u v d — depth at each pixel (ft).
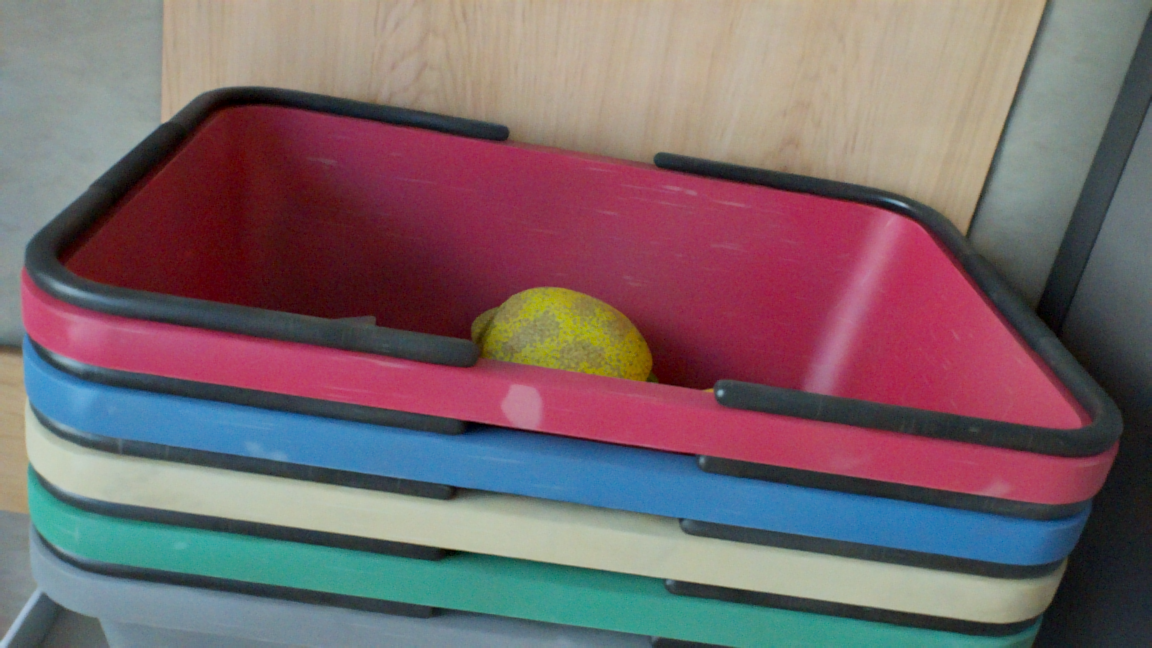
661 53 2.103
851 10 2.071
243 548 1.327
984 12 2.074
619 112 2.150
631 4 2.065
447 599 1.360
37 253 1.249
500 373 1.245
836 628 1.383
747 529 1.327
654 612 1.371
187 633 1.458
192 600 1.359
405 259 2.061
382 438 1.263
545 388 1.239
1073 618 2.025
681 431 1.263
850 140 2.175
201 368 1.223
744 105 2.145
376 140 2.004
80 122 2.168
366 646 1.391
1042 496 1.307
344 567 1.339
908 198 2.065
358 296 2.075
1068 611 2.044
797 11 2.071
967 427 1.272
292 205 2.027
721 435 1.266
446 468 1.281
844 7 2.069
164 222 1.618
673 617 1.374
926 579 1.353
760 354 2.137
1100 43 2.113
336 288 2.069
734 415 1.257
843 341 2.111
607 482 1.291
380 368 1.225
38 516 1.352
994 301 1.705
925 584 1.356
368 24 2.078
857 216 2.076
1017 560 1.345
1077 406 1.435
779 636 1.388
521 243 2.063
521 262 2.072
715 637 1.388
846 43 2.096
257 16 2.071
